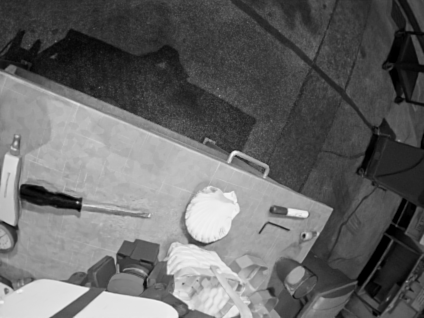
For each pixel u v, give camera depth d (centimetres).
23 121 29.2
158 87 118.5
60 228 36.2
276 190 52.2
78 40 95.1
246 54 130.8
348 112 179.7
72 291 10.7
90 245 39.4
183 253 41.0
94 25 95.8
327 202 201.8
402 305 249.6
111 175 37.6
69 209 36.1
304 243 63.5
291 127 158.3
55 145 32.5
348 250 259.1
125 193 39.4
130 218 41.0
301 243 62.9
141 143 38.0
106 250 40.9
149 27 106.7
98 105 83.0
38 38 85.7
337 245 239.2
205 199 45.0
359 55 168.4
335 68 160.2
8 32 76.5
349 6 149.6
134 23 103.2
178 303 12.9
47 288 10.3
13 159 28.0
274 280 63.9
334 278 125.3
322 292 103.9
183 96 125.0
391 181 171.1
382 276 313.1
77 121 33.0
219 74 128.6
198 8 112.2
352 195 218.7
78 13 90.1
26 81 27.8
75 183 35.5
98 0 91.7
